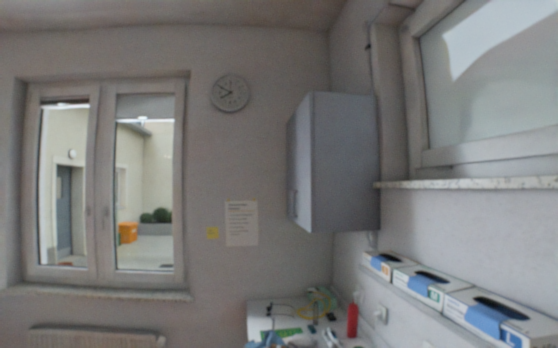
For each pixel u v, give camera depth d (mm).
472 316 496
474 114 828
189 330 1670
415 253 933
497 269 575
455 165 903
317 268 1826
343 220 1173
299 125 1383
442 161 947
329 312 1537
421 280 709
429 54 1046
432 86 1044
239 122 1790
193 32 1767
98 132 1756
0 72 1529
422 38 1081
